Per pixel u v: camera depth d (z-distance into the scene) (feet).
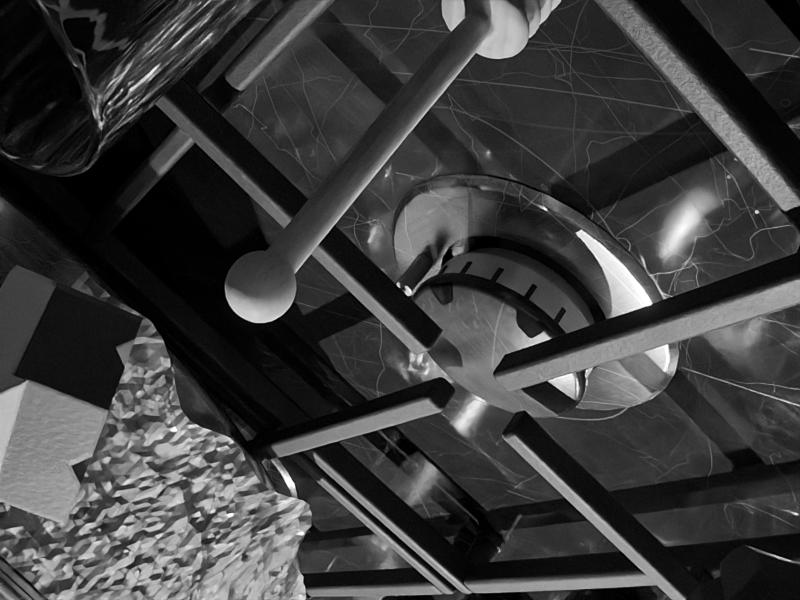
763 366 1.018
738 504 1.208
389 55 0.994
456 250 1.156
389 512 1.545
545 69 0.903
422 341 1.061
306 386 1.593
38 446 0.354
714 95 0.710
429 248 1.159
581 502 1.113
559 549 1.533
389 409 1.196
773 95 0.792
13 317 0.354
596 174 0.960
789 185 0.728
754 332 0.992
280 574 1.583
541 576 1.416
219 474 1.419
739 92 0.717
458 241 1.143
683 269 0.986
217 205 1.358
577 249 1.031
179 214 1.429
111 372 0.357
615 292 1.045
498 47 0.790
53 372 0.345
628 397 1.159
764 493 1.165
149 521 1.348
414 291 1.237
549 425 1.307
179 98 0.996
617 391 1.161
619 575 1.287
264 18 1.050
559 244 1.039
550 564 1.419
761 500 1.177
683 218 0.939
